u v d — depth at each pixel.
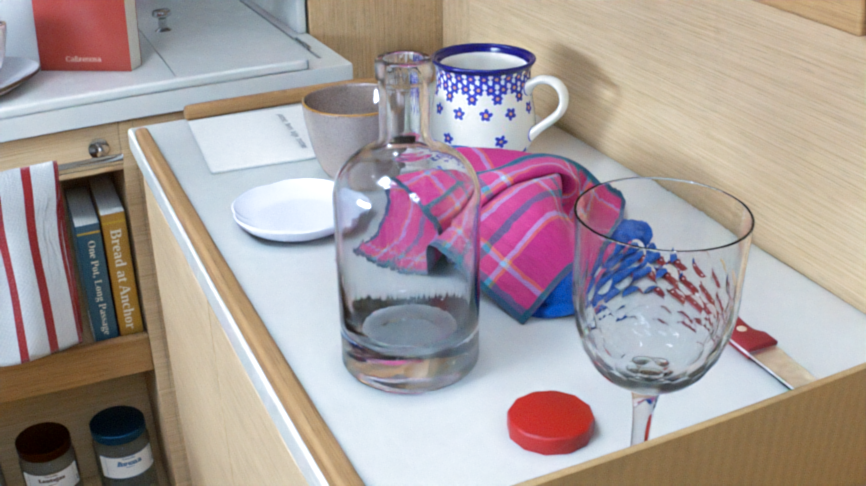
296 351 0.633
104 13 1.114
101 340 1.179
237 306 0.654
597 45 0.910
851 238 0.666
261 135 0.979
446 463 0.532
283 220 0.793
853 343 0.629
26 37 1.176
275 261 0.745
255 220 0.794
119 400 1.368
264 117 1.027
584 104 0.952
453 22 1.310
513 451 0.540
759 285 0.702
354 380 0.604
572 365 0.615
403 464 0.531
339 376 0.608
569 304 0.661
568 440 0.532
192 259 0.768
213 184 0.880
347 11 1.283
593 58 0.921
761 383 0.592
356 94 0.908
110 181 1.210
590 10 0.908
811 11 0.521
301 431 0.541
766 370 0.605
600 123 0.934
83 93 1.030
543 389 0.593
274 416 0.596
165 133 1.003
